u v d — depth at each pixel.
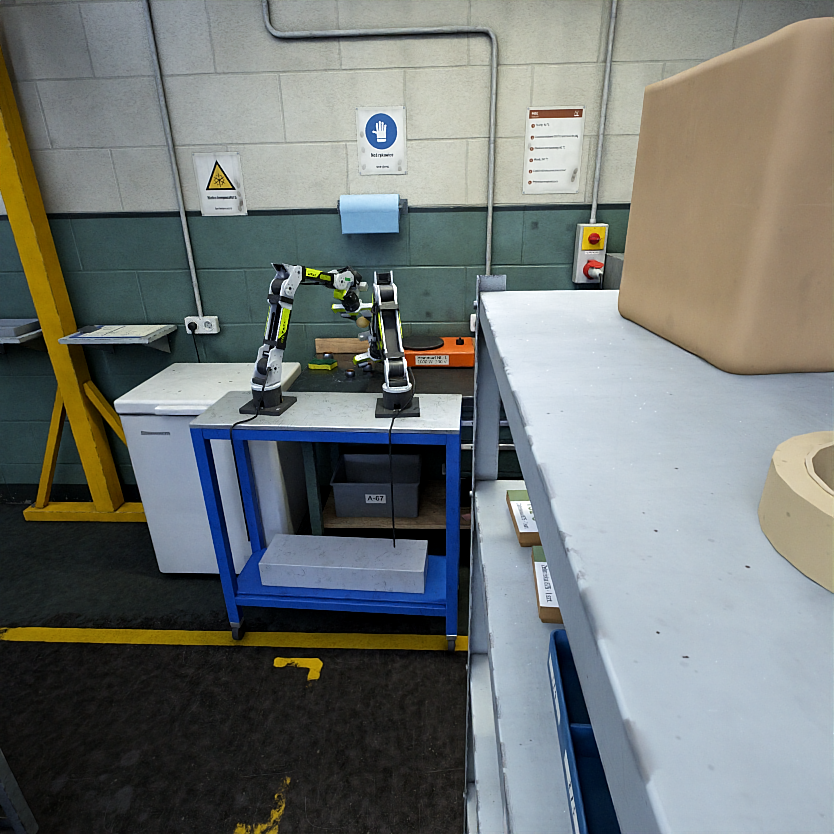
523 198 2.243
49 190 2.307
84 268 2.433
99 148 2.233
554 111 2.111
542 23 2.001
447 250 2.338
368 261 2.370
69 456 2.829
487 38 2.027
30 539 2.645
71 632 2.070
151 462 2.110
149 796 1.495
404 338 2.398
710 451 0.258
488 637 0.528
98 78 2.132
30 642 2.026
